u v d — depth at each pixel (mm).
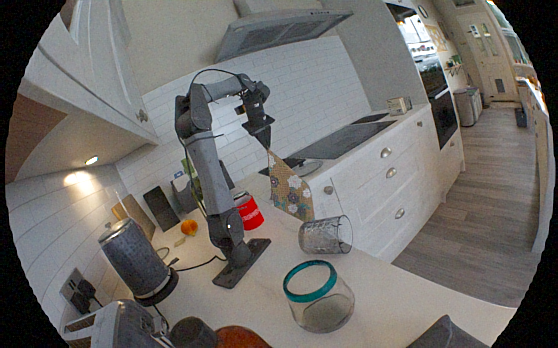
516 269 522
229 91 602
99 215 646
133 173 1167
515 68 1743
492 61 2401
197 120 475
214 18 1272
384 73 1556
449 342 125
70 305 212
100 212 666
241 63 1393
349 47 1700
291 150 1596
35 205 249
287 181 850
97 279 414
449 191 1666
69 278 274
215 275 529
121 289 516
